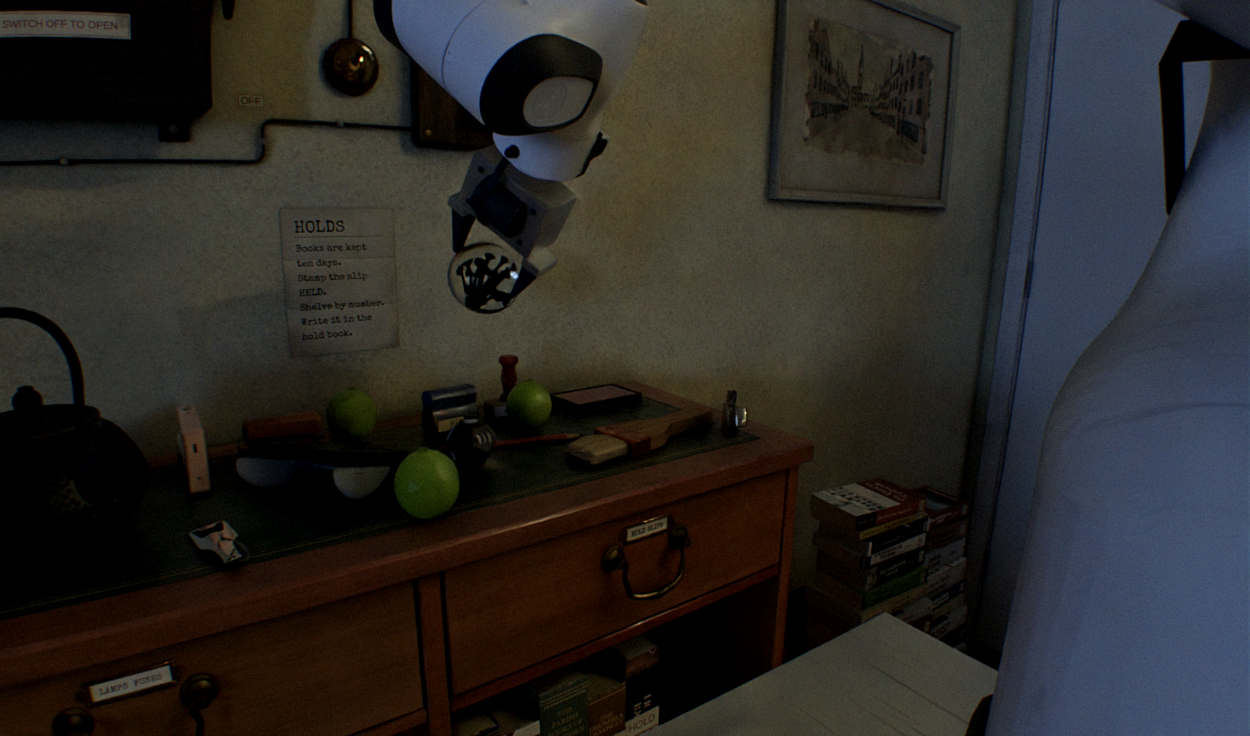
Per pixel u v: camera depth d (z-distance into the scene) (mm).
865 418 1599
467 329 946
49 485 453
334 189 803
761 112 1204
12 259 615
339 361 848
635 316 1121
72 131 626
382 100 815
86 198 647
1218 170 138
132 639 425
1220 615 88
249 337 777
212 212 727
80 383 460
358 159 813
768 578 902
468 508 625
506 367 882
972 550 1979
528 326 1003
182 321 729
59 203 633
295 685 519
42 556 464
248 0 701
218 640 476
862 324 1517
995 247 1831
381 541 559
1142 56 1489
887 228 1504
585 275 1046
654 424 831
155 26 584
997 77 1679
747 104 1180
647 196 1088
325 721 540
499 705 754
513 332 990
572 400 945
